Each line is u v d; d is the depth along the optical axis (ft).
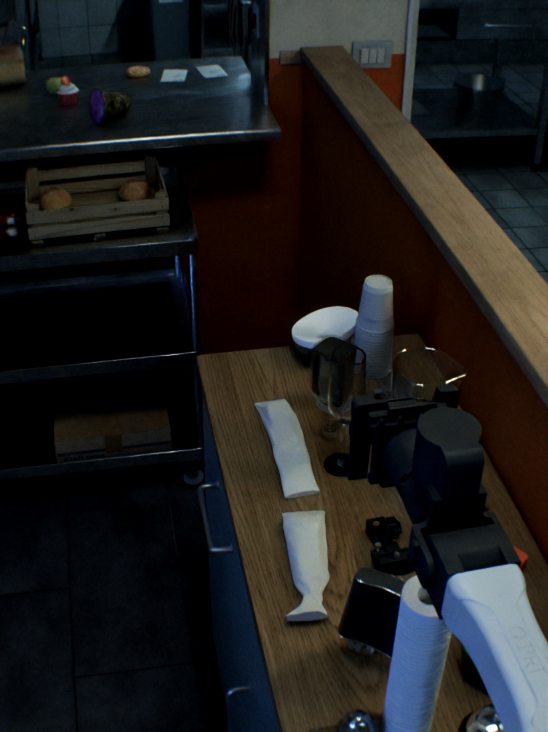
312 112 8.558
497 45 16.436
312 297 9.406
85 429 8.768
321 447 5.226
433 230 5.616
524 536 4.670
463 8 13.858
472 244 5.428
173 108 8.747
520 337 4.639
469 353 5.356
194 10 19.846
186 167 9.079
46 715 7.131
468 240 5.467
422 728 3.636
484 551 2.609
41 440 9.091
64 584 8.254
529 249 13.441
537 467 4.585
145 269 9.630
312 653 4.085
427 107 15.966
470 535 2.652
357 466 3.195
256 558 4.547
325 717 3.813
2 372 8.027
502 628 2.380
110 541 8.698
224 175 9.203
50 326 8.736
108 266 9.528
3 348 8.436
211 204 9.356
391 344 5.672
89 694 7.310
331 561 4.535
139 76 9.491
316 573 4.371
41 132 8.269
